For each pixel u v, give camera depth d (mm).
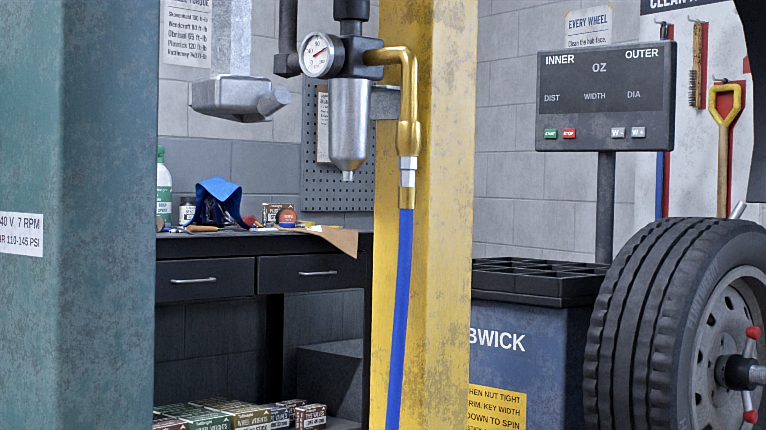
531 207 4618
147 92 1336
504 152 4785
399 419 1108
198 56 4012
